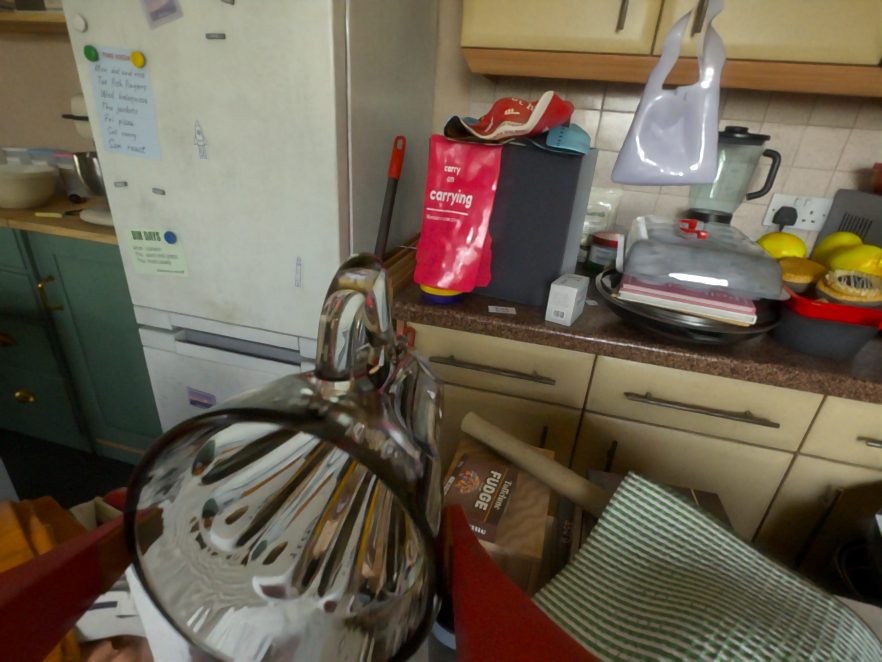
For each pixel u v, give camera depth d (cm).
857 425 80.8
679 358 81.2
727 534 39.5
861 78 84.9
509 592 8.9
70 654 40.4
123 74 85.5
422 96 119.9
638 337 84.4
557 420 96.1
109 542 10.7
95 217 129.6
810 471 86.4
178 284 102.1
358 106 86.2
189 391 114.6
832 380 76.1
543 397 95.1
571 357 89.7
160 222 96.7
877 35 81.1
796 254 87.4
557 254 89.3
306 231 88.7
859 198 106.7
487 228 87.5
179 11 78.1
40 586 8.9
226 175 88.3
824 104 110.8
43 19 131.6
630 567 38.3
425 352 97.8
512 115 80.0
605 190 122.8
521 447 53.0
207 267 98.2
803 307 71.2
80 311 144.2
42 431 175.5
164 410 120.3
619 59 92.7
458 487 47.1
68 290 141.9
